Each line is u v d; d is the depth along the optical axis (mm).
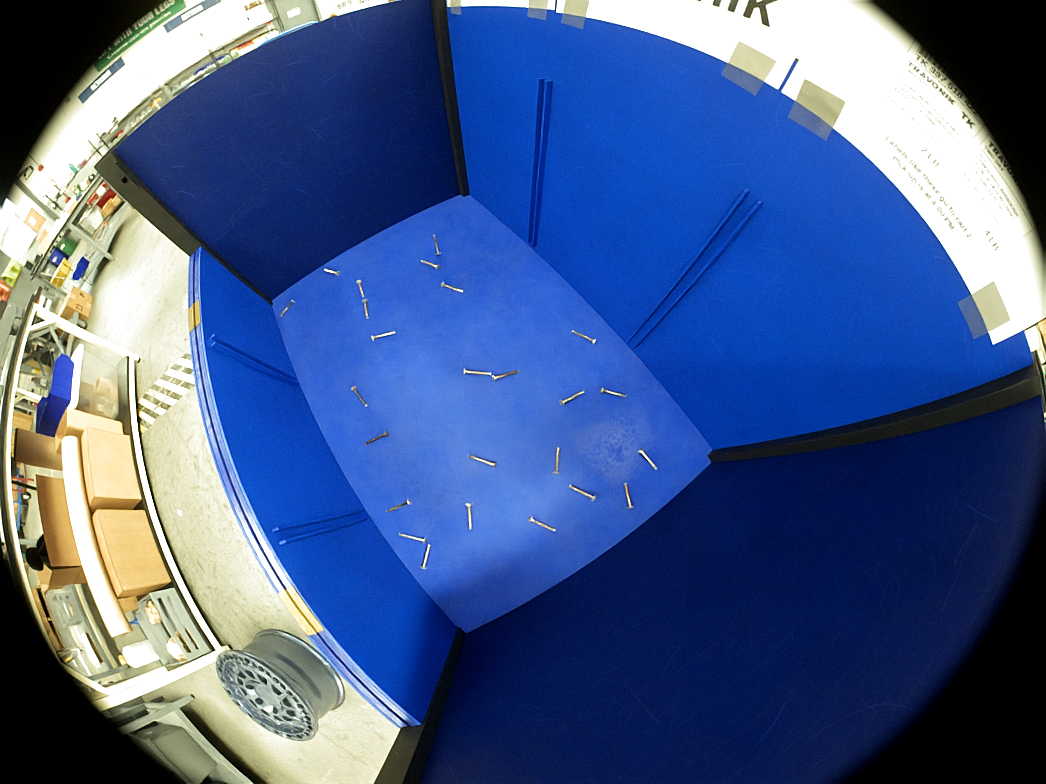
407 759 154
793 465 388
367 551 523
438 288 819
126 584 380
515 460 687
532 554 623
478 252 857
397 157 677
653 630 283
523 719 216
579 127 405
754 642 165
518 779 115
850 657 74
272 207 569
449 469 679
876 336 216
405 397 727
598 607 415
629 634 302
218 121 284
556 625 426
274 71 269
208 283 477
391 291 817
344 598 359
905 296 158
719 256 380
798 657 114
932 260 108
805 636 128
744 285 372
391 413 715
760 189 254
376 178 702
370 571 478
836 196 175
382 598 441
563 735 168
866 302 211
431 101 561
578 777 102
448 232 883
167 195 323
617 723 159
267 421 493
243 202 497
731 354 478
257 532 311
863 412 272
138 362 1001
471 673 374
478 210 915
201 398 367
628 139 355
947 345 123
